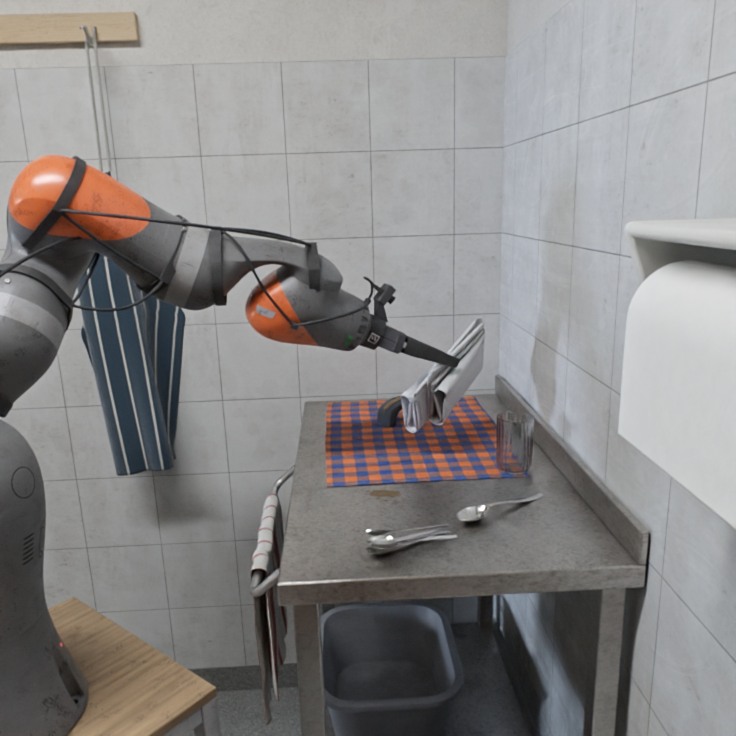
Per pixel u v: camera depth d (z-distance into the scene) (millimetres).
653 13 835
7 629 845
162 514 1799
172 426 1730
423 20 1526
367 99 1558
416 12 1521
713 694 760
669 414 548
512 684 1724
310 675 948
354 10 1514
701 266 570
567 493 1132
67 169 950
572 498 1113
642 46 867
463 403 1641
